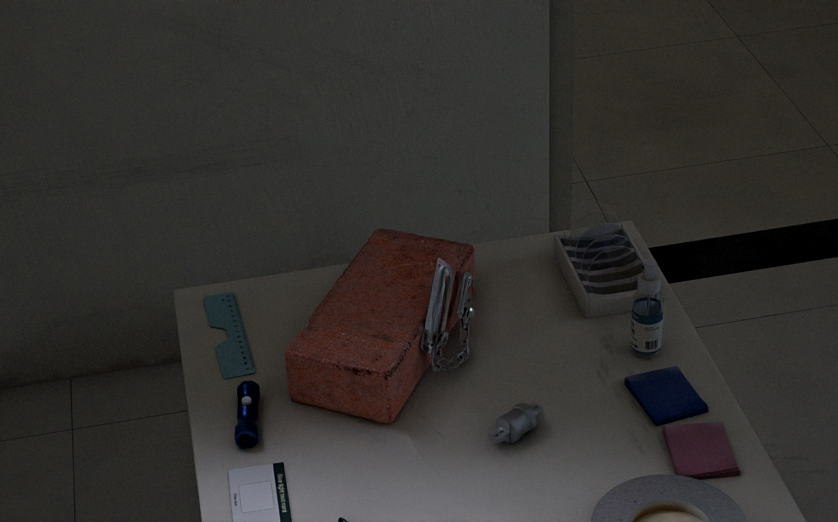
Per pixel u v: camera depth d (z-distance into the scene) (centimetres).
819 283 331.3
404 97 295.9
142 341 314.4
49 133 285.2
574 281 176.7
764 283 332.2
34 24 273.2
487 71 296.5
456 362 167.5
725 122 388.1
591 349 170.0
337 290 169.8
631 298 174.1
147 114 287.1
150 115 287.3
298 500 152.6
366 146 300.1
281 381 167.8
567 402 162.9
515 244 187.2
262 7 280.1
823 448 289.2
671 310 175.1
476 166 307.6
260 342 173.6
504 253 185.7
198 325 176.7
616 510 147.1
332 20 284.2
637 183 366.8
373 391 159.2
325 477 155.1
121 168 292.1
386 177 304.8
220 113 290.0
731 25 431.2
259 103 290.5
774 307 325.1
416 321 164.6
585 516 149.1
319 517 150.5
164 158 292.8
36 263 299.6
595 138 384.5
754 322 321.2
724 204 357.8
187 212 300.1
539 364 168.2
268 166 298.2
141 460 294.6
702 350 169.0
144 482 289.6
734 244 344.5
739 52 418.1
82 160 289.6
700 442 155.7
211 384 167.9
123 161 291.4
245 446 158.9
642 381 163.8
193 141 292.0
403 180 306.0
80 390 312.6
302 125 294.8
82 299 306.1
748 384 305.1
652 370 166.6
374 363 159.1
